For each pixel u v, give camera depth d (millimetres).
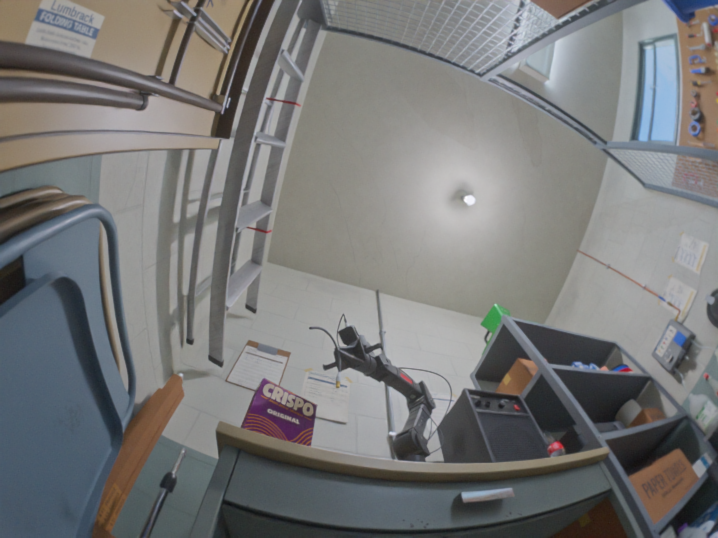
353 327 786
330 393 1185
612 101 1723
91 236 292
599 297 1855
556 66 1680
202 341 1212
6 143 91
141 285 685
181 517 471
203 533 240
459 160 2010
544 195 2078
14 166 112
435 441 1051
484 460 669
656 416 845
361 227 2193
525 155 1974
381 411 1162
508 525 358
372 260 2282
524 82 1764
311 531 323
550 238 2204
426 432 1094
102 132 208
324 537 335
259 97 767
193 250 922
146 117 332
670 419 669
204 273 1142
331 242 2234
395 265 2295
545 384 1063
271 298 1792
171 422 761
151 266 723
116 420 325
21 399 120
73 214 231
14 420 98
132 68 245
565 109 1811
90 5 109
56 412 180
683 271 1046
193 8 285
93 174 398
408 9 1599
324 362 1377
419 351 1705
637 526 237
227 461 379
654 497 311
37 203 218
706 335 755
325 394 1171
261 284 1919
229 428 419
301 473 408
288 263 2293
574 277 2228
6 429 80
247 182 1253
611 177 1878
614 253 1771
